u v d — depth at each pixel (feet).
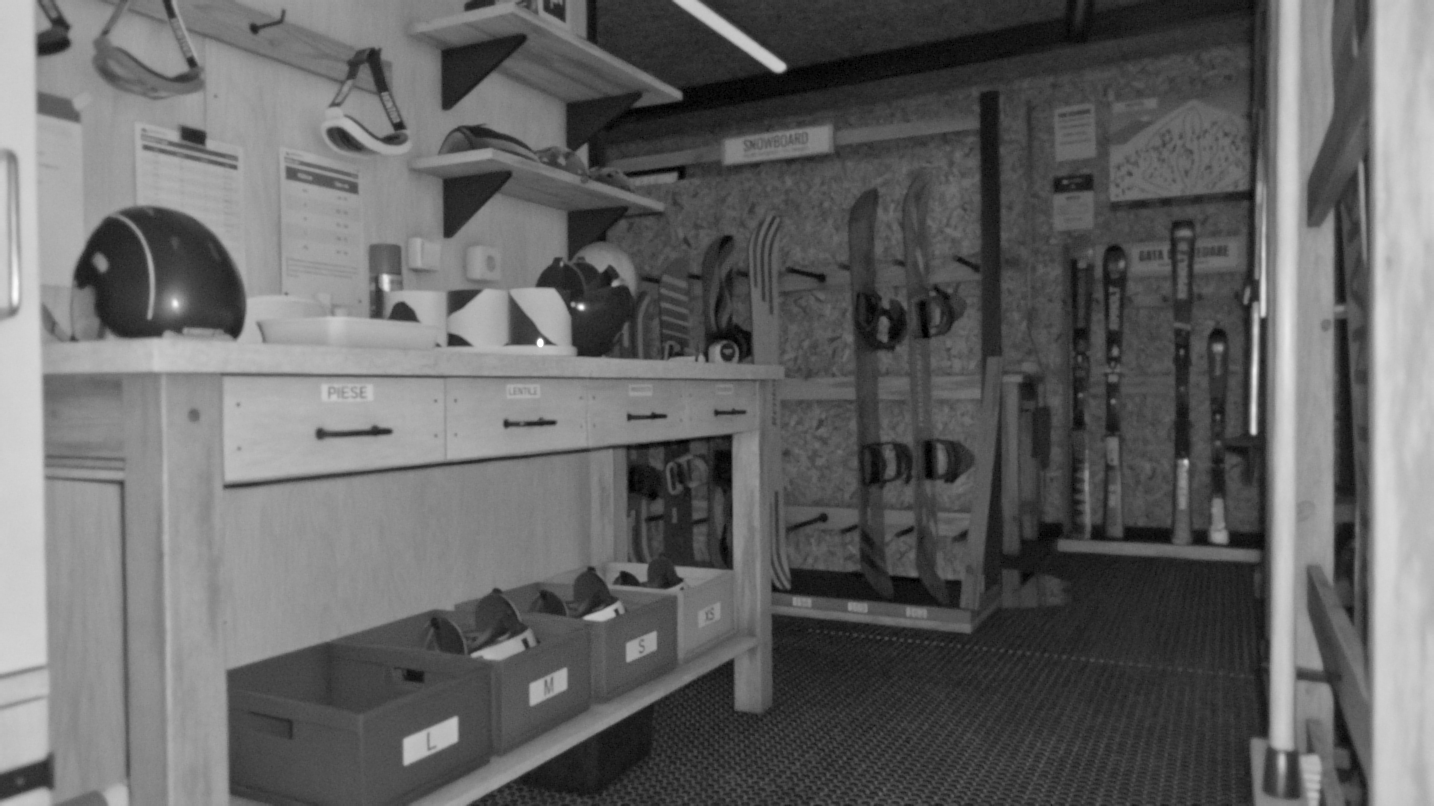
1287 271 3.741
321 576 6.725
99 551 5.403
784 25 15.620
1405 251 2.952
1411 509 2.957
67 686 5.253
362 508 7.044
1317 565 6.376
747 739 7.944
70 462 4.514
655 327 15.130
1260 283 6.287
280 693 5.939
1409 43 2.938
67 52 5.255
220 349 3.858
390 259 6.583
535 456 8.808
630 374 6.512
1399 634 2.976
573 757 6.873
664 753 7.666
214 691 3.944
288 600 6.488
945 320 12.210
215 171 6.015
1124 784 7.023
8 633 3.384
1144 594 13.395
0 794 3.372
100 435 3.957
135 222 4.577
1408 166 2.945
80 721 5.312
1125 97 17.781
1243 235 16.997
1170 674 9.652
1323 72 6.336
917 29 15.946
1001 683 9.414
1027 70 18.135
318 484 6.703
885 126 13.483
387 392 4.758
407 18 7.434
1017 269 18.668
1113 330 17.400
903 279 13.292
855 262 12.729
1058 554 16.605
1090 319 17.581
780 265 14.202
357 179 6.994
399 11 7.362
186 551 3.838
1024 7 15.150
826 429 13.940
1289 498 3.752
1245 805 6.610
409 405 4.886
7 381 3.382
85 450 4.001
